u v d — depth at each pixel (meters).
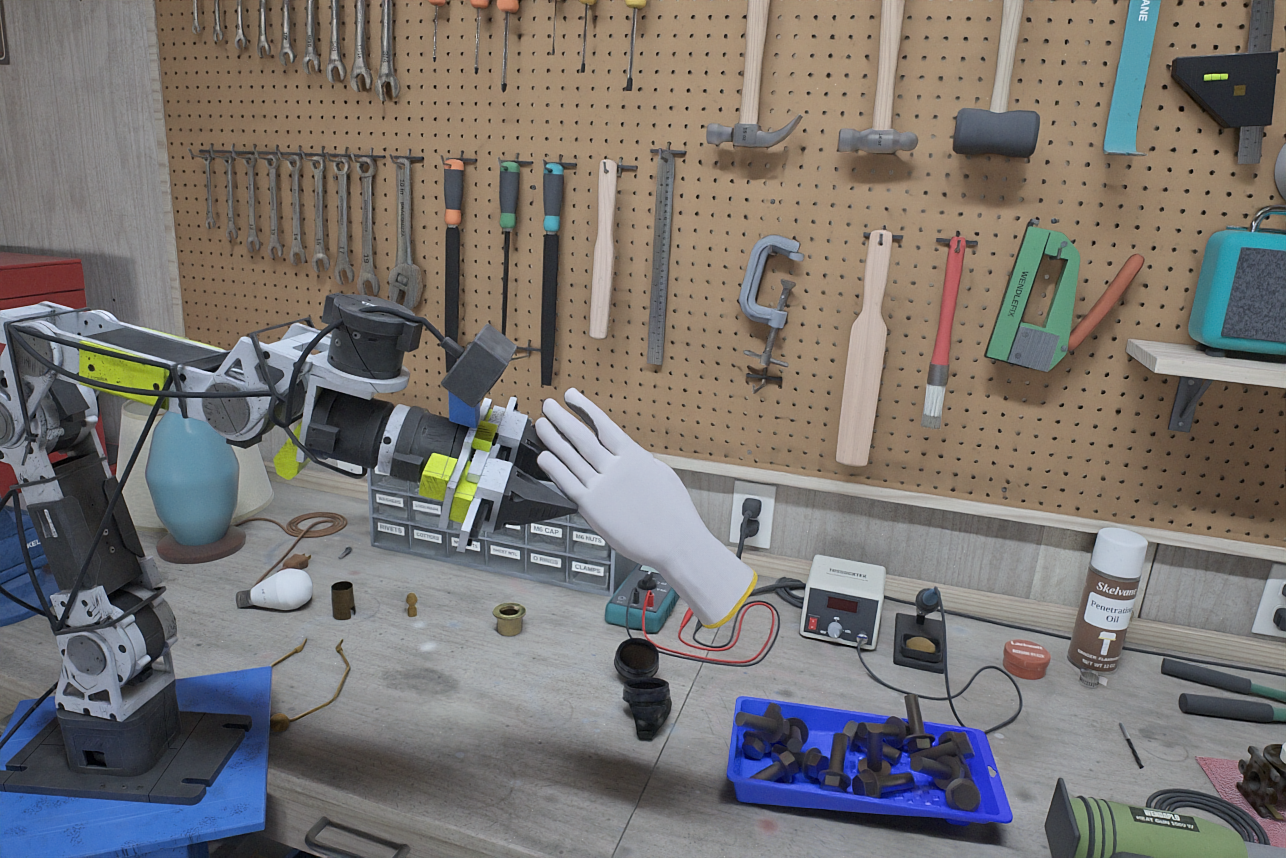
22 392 0.657
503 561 1.350
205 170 1.500
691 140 1.212
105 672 0.732
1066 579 1.233
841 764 0.858
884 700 1.042
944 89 1.090
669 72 1.196
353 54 1.345
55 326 0.712
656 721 0.949
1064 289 1.072
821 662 1.122
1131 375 1.110
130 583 0.778
